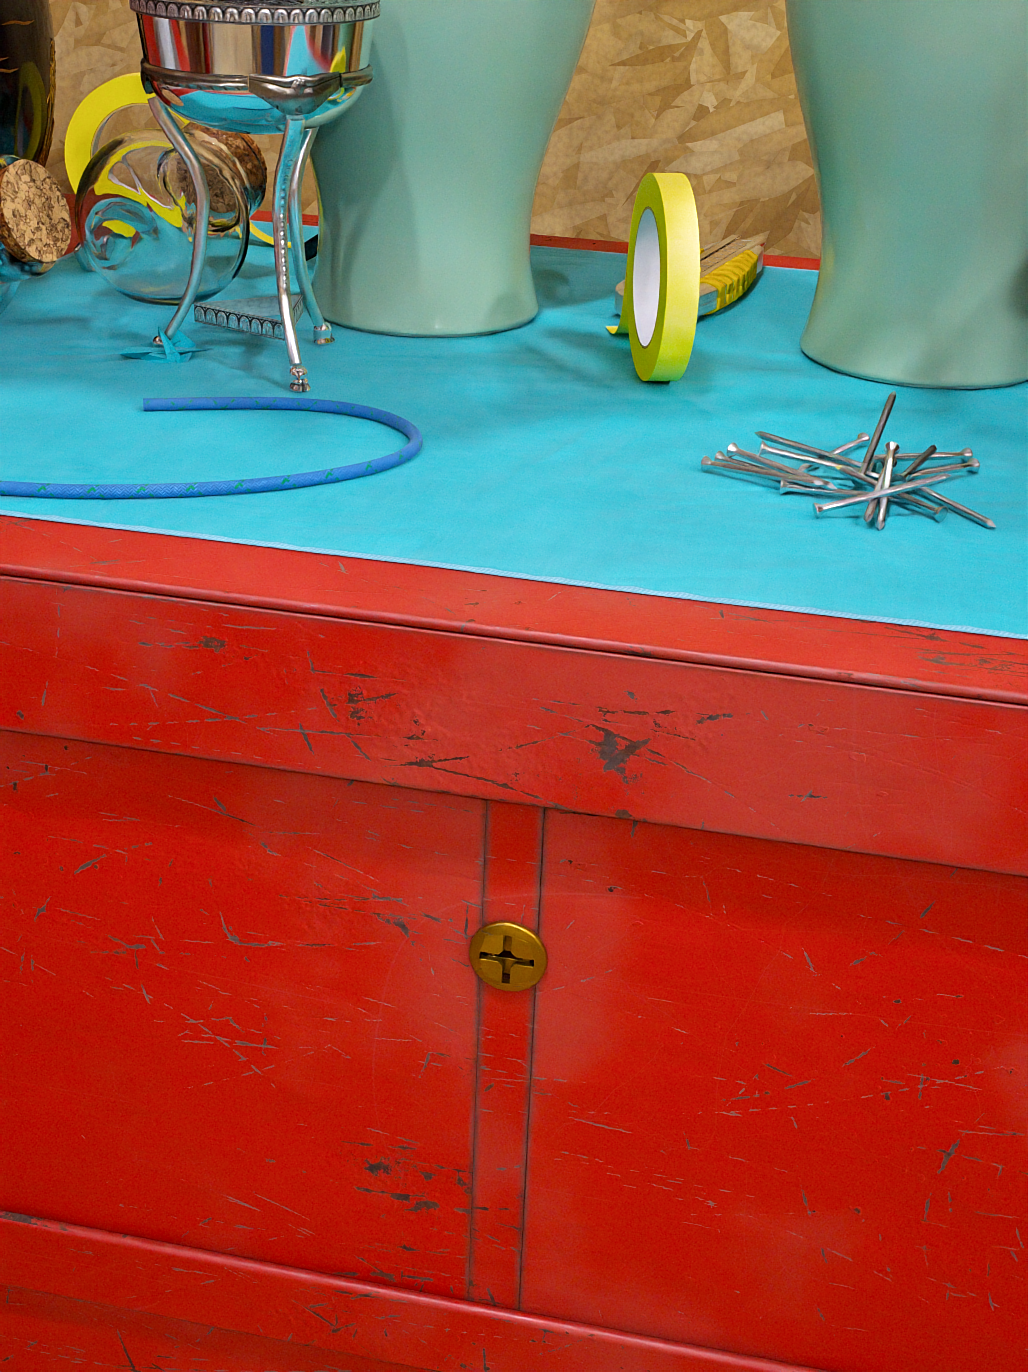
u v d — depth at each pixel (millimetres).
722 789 593
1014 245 829
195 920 673
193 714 625
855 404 822
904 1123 641
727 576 633
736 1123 656
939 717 568
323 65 758
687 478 723
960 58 772
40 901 685
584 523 673
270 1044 687
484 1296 712
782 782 587
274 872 657
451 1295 715
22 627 626
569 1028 656
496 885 639
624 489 708
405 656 599
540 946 643
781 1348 690
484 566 632
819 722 577
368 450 738
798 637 590
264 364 842
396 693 605
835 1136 649
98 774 657
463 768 611
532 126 870
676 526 674
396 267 884
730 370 864
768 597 617
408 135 849
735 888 620
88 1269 743
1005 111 784
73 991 698
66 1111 721
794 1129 651
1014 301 845
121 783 657
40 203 830
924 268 831
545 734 599
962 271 830
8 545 634
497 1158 685
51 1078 717
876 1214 658
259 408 780
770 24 1134
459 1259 707
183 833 659
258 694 617
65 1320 765
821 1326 682
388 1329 721
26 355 840
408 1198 701
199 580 613
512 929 642
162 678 622
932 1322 671
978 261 828
